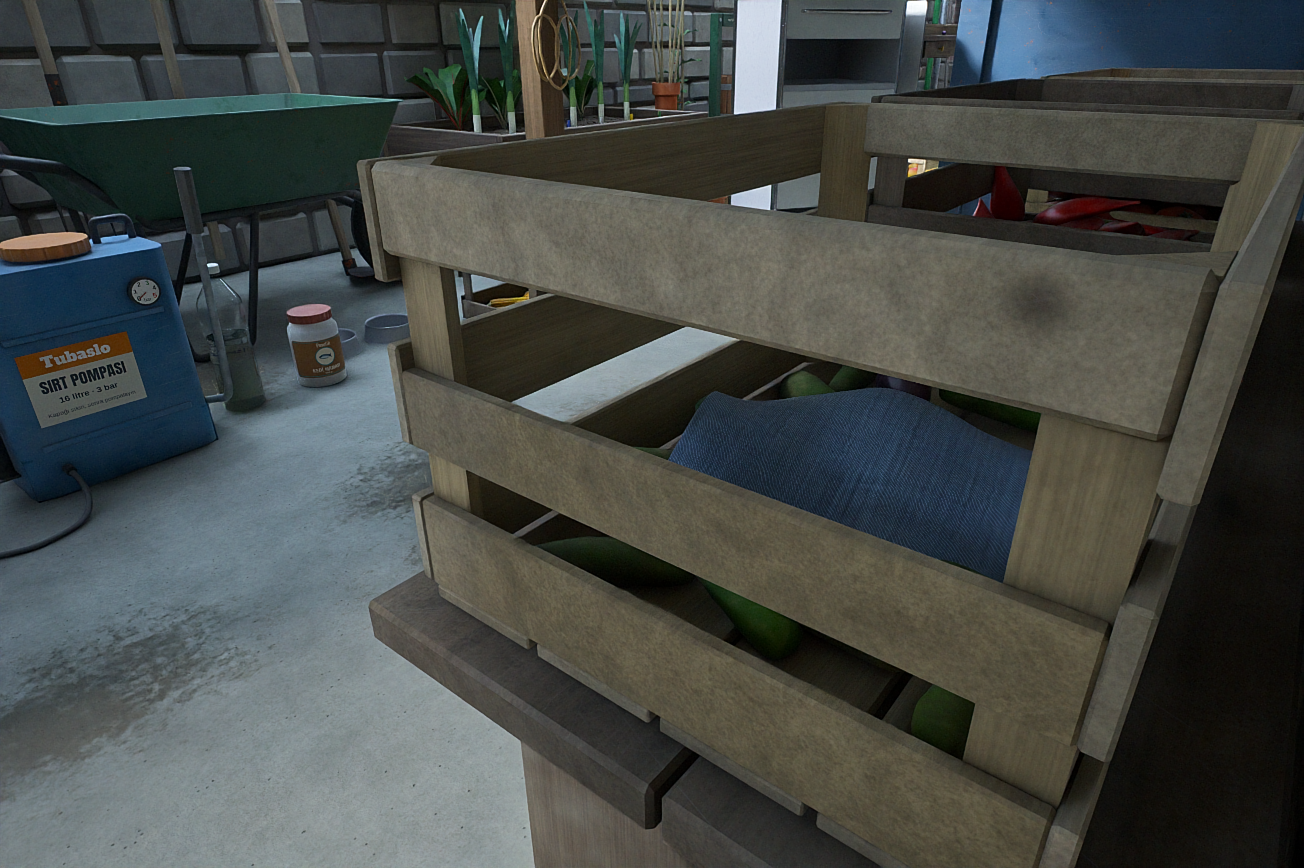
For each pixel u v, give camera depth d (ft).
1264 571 1.521
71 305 4.445
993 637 0.757
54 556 4.127
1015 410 1.942
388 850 2.614
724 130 1.768
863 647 0.861
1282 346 2.631
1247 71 4.268
